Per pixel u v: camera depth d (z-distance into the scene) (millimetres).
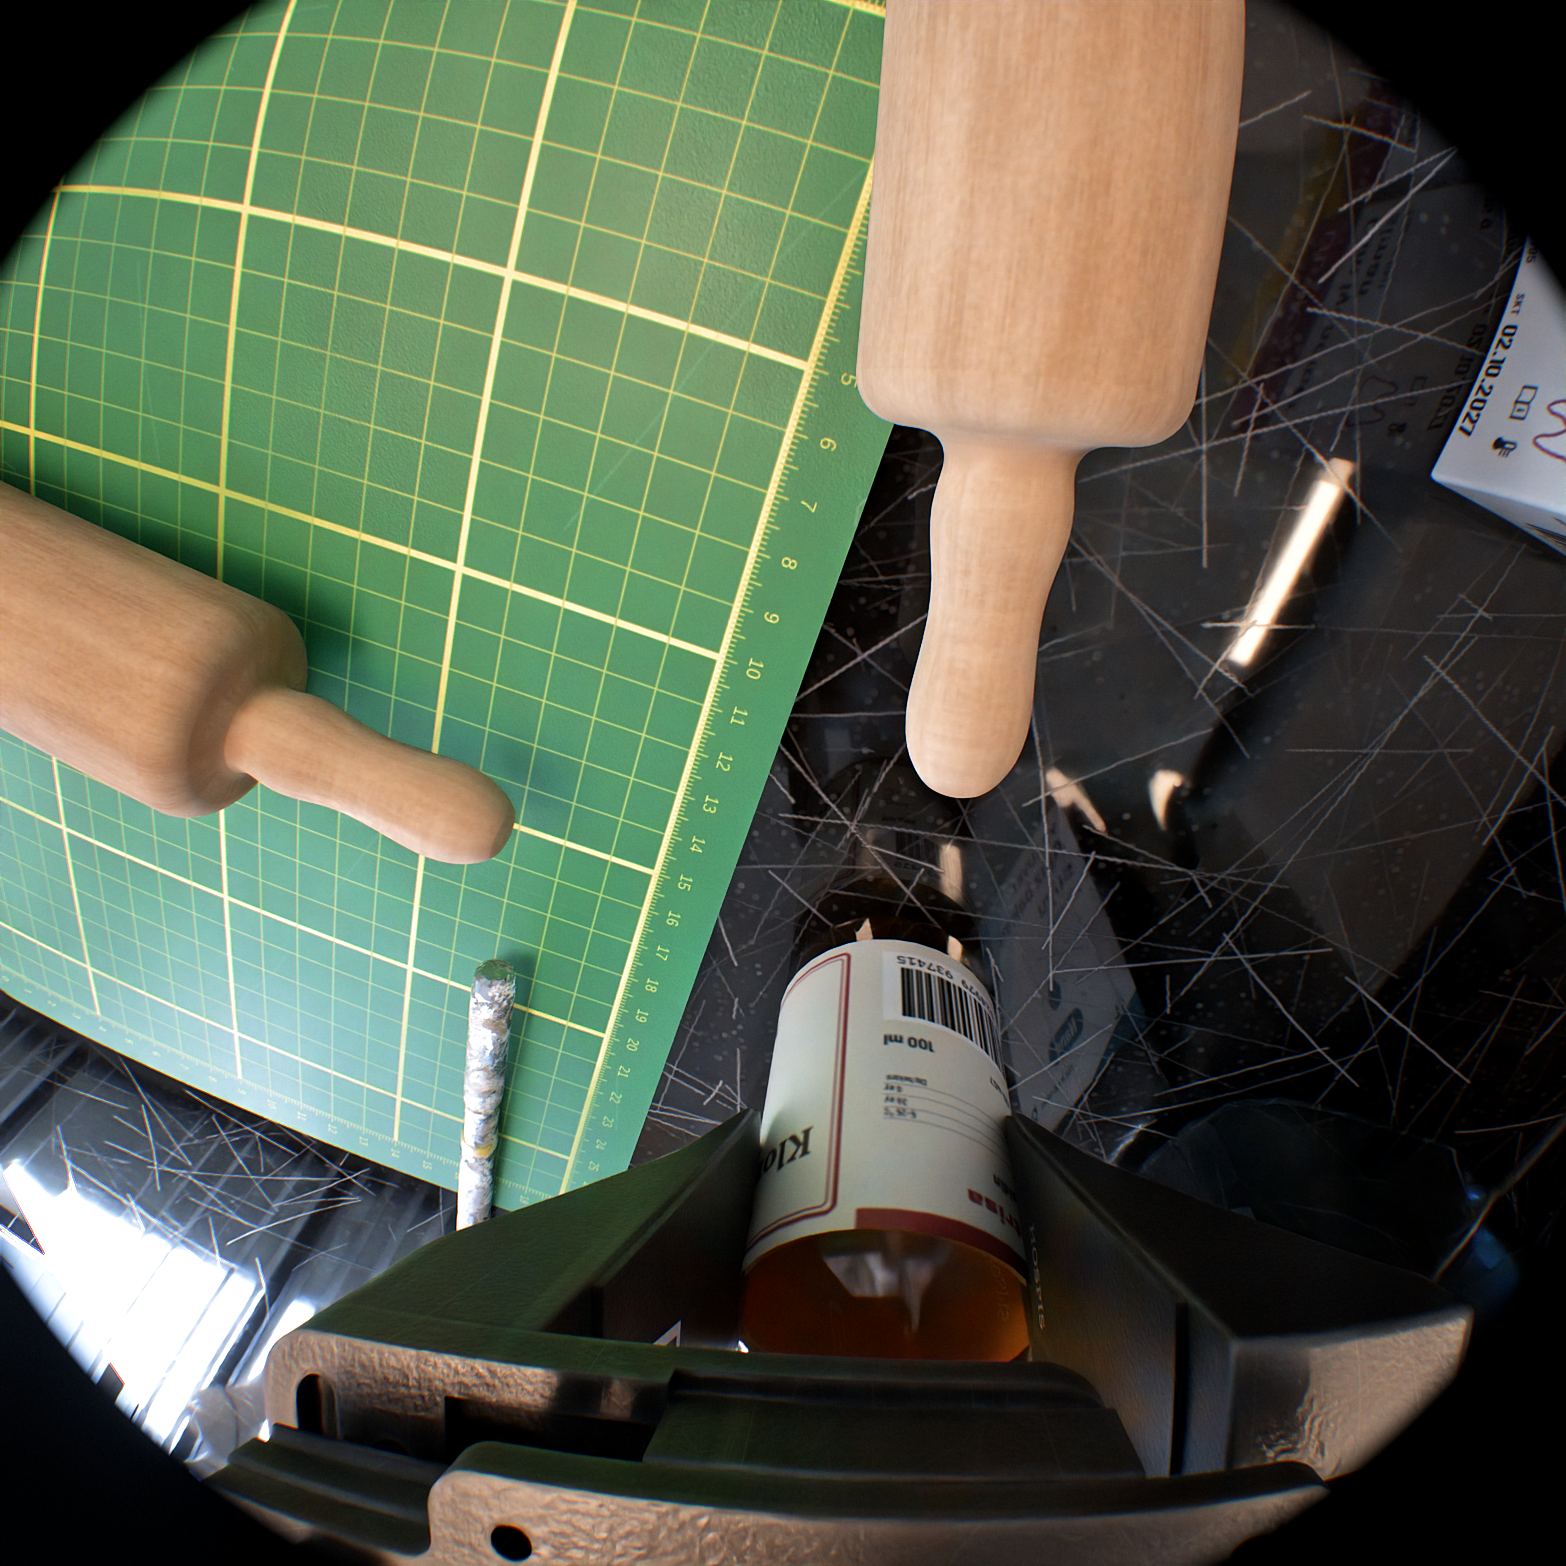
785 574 135
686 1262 86
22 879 194
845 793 154
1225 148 74
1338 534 123
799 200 110
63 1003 215
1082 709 141
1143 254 74
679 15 101
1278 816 145
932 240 79
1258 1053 170
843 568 136
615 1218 79
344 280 122
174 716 117
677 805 157
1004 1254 102
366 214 117
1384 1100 172
